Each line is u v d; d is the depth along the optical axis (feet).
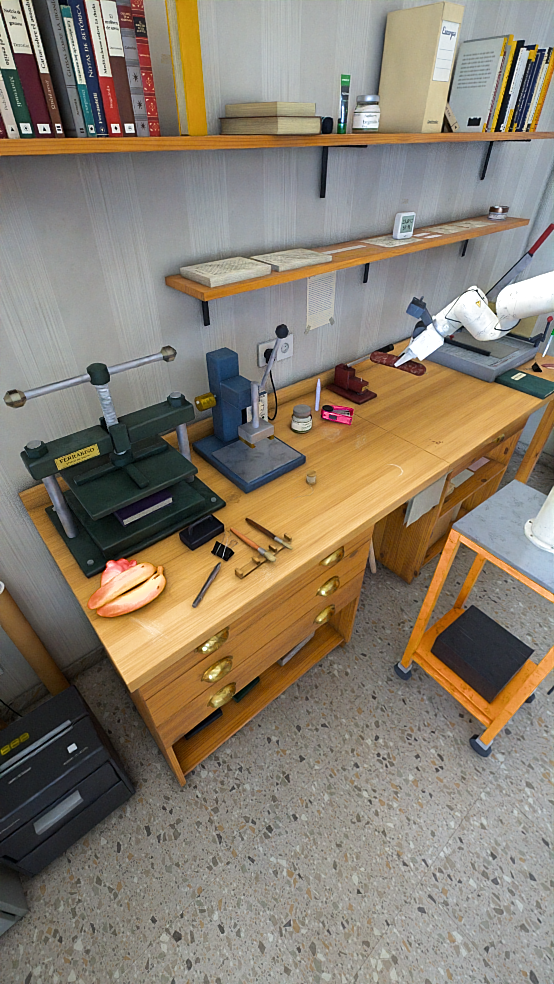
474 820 4.569
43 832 3.948
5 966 3.786
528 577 3.487
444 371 6.405
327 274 5.171
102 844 4.431
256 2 3.322
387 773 4.907
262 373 5.292
